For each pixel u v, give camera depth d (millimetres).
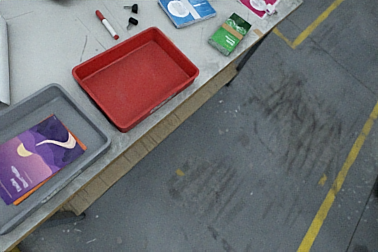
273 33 2288
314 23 2524
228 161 1634
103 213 1313
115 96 690
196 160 1577
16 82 636
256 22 989
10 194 527
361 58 2496
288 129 1878
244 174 1628
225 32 875
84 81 683
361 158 1958
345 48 2494
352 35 2618
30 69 660
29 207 481
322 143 1913
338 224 1665
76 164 591
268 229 1521
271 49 2191
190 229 1399
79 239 1237
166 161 1522
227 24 895
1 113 536
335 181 1800
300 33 2398
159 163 1505
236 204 1531
